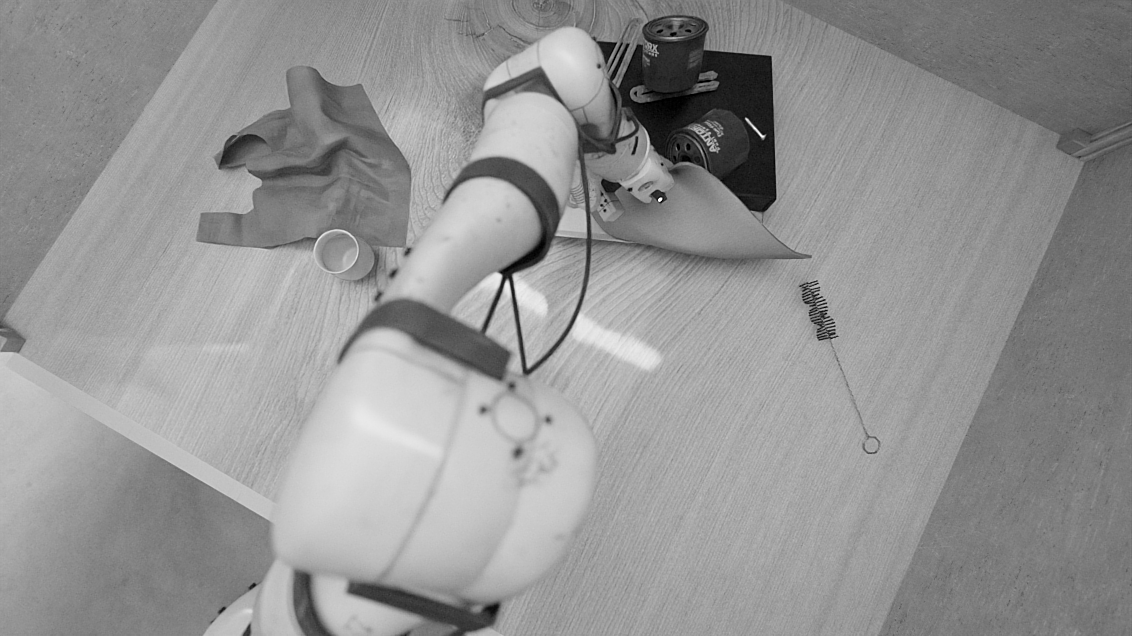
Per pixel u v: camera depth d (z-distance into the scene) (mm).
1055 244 750
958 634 594
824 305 752
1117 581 477
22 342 744
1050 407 628
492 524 139
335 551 126
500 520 140
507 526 141
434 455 132
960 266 759
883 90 792
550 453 154
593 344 746
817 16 803
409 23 807
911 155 779
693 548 711
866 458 726
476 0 811
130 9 706
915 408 734
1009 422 672
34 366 746
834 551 711
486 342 163
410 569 136
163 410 735
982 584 597
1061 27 643
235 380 740
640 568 708
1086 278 672
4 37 599
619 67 743
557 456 155
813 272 758
